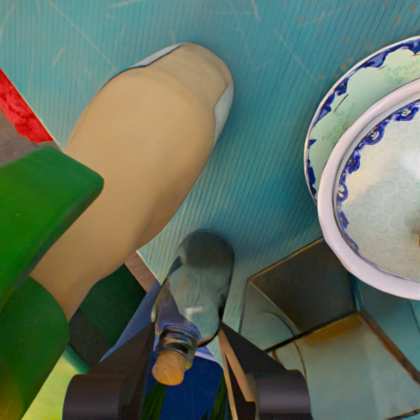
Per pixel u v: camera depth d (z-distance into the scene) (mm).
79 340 655
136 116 133
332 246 180
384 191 153
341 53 204
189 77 161
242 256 276
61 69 234
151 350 210
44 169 69
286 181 244
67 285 98
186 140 142
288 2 197
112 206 118
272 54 210
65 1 215
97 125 130
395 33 196
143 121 133
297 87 216
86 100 240
